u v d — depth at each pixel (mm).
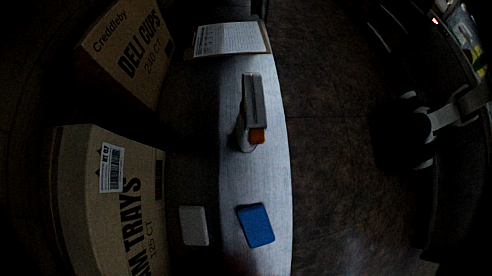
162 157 332
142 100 316
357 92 721
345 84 737
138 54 271
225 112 390
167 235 283
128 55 236
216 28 506
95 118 359
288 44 833
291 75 747
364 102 699
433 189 319
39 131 119
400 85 770
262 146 360
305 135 639
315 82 735
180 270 246
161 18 334
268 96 405
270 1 1058
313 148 619
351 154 602
